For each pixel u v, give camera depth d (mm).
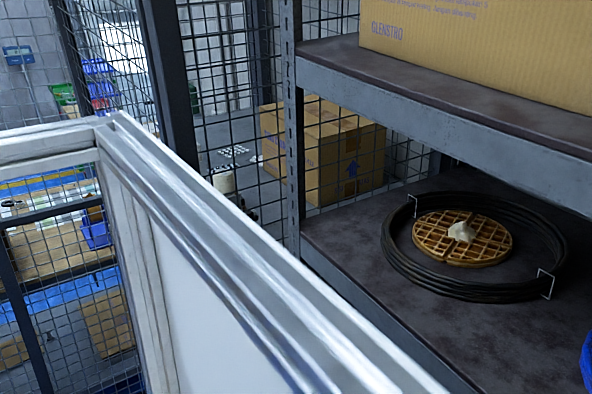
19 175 567
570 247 977
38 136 564
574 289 874
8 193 4439
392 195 1163
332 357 280
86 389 2375
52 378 2439
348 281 924
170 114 878
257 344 340
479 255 930
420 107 646
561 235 940
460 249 948
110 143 546
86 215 1979
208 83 2670
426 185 1201
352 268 928
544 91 583
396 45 775
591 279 897
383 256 959
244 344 493
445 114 614
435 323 805
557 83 568
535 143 527
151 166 517
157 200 450
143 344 748
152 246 690
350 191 1388
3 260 1876
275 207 1368
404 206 1046
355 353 284
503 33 611
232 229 394
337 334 296
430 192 1084
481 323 805
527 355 751
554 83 571
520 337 780
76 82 1665
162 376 804
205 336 605
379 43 809
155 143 548
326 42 892
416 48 739
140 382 2443
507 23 604
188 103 887
